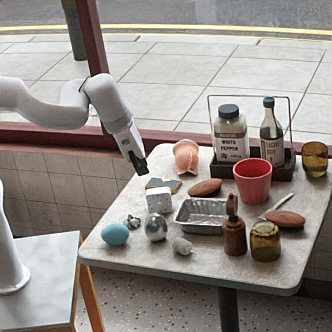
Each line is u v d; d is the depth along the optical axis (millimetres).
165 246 1940
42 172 2932
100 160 2769
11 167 2985
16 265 2063
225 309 2264
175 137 2663
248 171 2052
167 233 1984
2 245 1998
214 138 2114
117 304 2928
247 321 2736
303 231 1899
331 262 2627
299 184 2071
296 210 1975
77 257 2172
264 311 2763
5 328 1964
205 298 2874
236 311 2283
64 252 2192
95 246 1989
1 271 2045
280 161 2085
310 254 1838
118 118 1778
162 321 2810
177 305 2868
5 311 2020
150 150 2720
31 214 3116
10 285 2079
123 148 1834
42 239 2263
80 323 2874
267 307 2777
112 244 1965
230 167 2119
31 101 1701
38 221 3125
